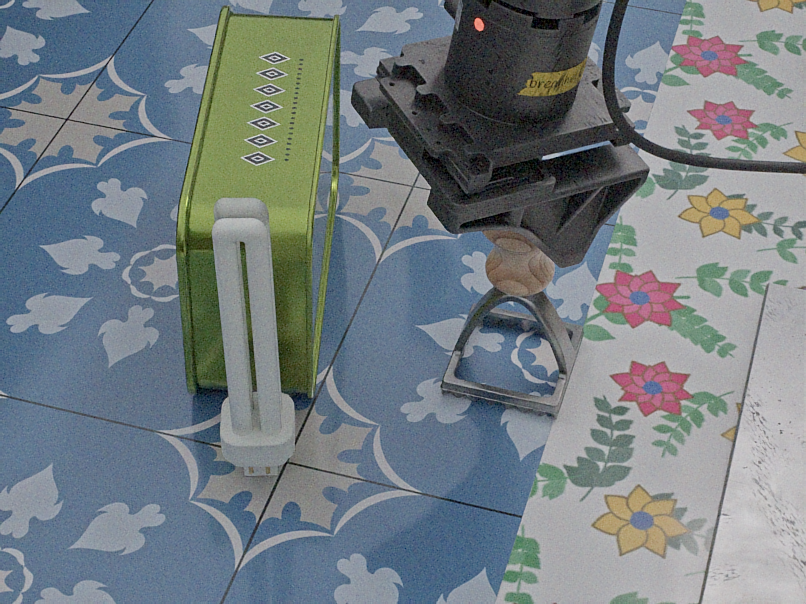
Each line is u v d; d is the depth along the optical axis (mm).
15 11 1093
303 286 780
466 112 701
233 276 714
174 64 1051
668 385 855
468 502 799
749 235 938
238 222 697
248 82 837
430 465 816
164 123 1008
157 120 1010
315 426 834
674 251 928
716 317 891
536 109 696
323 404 845
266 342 741
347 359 867
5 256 923
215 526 789
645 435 831
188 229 766
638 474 813
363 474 812
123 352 871
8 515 793
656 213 951
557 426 835
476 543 782
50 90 1032
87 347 873
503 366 864
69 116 1013
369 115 733
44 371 861
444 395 849
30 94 1029
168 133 1001
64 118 1012
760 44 1069
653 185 968
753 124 1010
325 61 852
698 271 916
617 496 803
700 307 896
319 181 823
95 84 1036
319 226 843
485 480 809
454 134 698
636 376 860
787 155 988
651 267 919
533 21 670
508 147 689
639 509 797
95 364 864
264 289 719
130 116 1013
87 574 769
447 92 708
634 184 740
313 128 812
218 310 794
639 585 765
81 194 961
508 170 706
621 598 760
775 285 893
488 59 682
